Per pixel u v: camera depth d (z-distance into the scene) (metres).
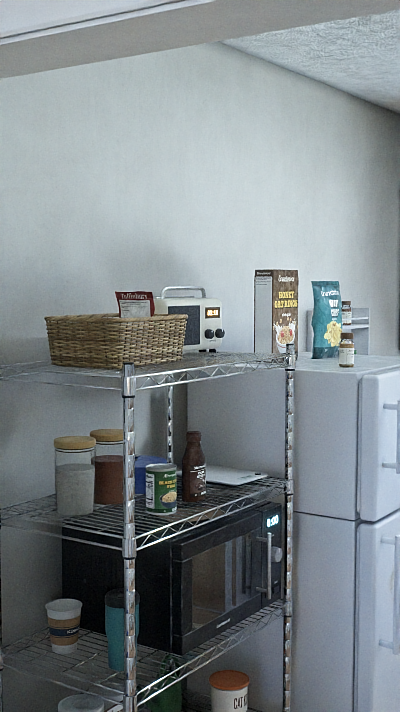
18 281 2.324
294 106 3.474
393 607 2.578
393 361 2.911
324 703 2.678
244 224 3.215
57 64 1.093
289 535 2.596
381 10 0.874
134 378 1.960
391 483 2.630
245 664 2.825
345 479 2.591
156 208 2.788
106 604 2.141
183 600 2.186
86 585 2.351
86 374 2.030
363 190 4.027
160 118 2.784
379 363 2.840
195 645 2.239
